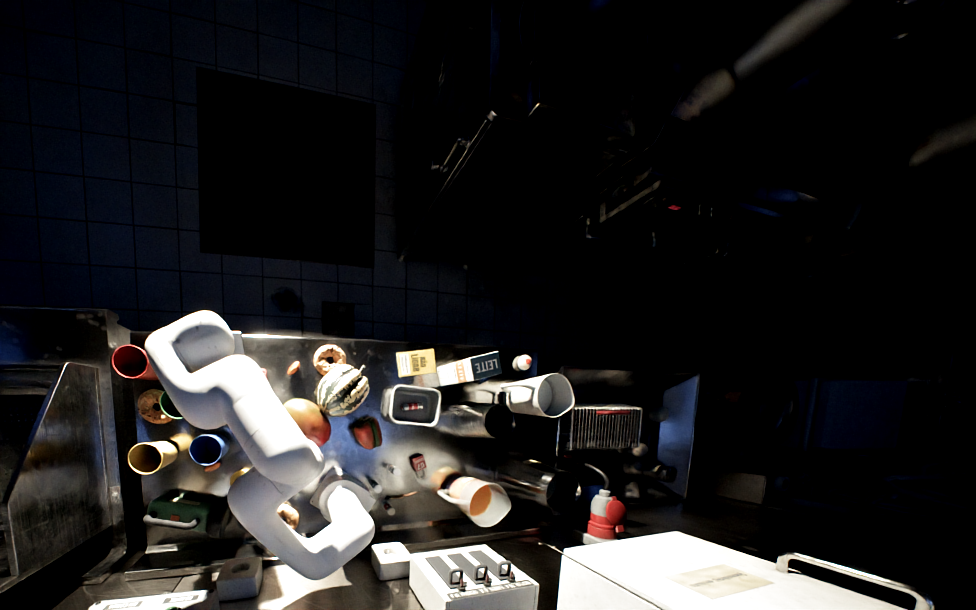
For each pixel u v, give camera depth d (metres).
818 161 1.061
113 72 1.265
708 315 2.233
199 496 0.707
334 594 0.563
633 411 1.006
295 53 1.418
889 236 1.216
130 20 1.256
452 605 0.437
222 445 0.630
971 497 0.725
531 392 0.737
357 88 1.500
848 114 1.075
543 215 1.207
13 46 1.177
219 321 0.385
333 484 0.700
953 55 1.069
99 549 0.669
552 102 0.741
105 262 1.341
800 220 1.034
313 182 1.502
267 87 1.405
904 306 1.610
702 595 0.343
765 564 0.408
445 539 0.757
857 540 0.740
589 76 0.763
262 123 1.420
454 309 1.751
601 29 0.758
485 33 0.785
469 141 0.880
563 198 1.104
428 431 0.821
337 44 1.455
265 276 1.505
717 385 1.099
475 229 1.314
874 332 1.724
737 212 0.981
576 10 0.731
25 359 0.599
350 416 0.768
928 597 0.288
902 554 0.663
